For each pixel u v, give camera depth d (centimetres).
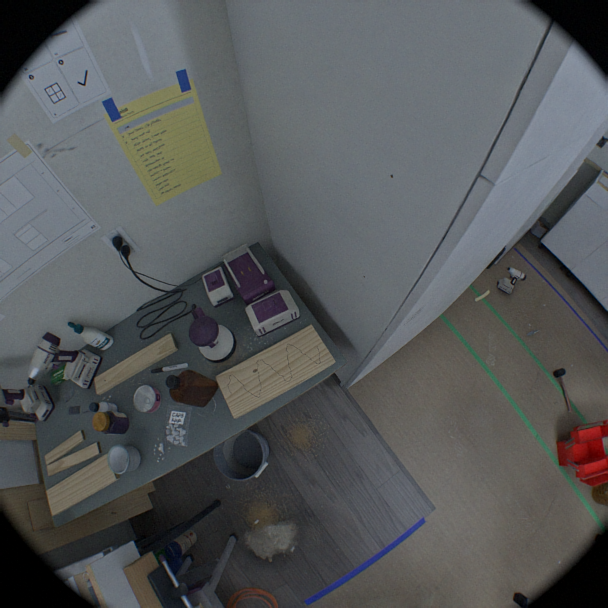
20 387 63.5
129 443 59.2
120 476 54.0
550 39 7.7
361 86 23.1
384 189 31.1
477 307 162.3
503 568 79.0
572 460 94.5
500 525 92.2
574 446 106.7
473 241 30.6
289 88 33.9
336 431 127.9
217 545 95.8
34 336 56.9
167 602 33.1
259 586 84.9
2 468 48.9
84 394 65.8
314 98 30.9
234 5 28.8
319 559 93.0
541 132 14.8
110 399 65.6
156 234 65.8
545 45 8.2
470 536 91.9
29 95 23.0
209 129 51.9
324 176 41.8
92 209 47.5
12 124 24.0
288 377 68.3
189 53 35.1
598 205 120.2
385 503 106.9
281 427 129.6
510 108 12.9
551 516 88.5
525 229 142.0
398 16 14.1
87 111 32.0
